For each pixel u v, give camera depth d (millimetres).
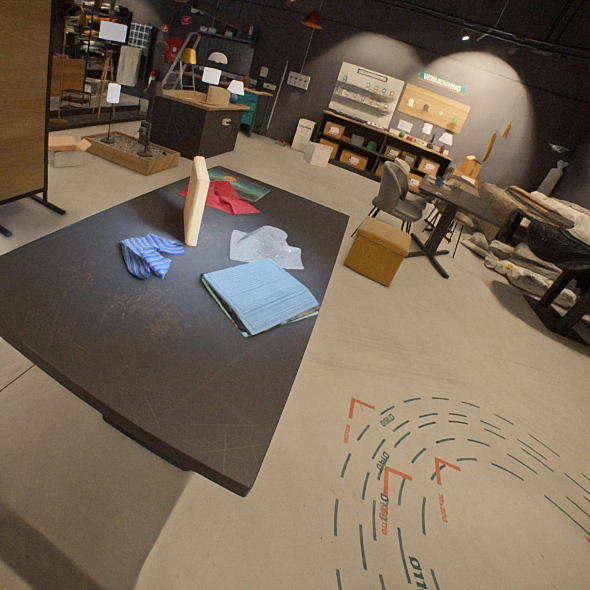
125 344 568
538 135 5053
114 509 864
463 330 2300
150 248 828
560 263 2537
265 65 6407
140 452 1044
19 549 745
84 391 466
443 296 2710
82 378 480
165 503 919
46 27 1708
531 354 2227
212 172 1527
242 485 405
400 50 5435
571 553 1097
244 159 4841
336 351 1794
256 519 943
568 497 1276
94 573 741
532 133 5079
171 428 454
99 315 608
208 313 705
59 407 1089
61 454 951
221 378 564
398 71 5583
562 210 3778
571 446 1527
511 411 1643
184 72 6334
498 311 2732
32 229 1995
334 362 1713
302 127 6270
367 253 2578
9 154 1840
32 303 576
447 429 1445
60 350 510
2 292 573
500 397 1727
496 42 4819
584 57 4071
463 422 1503
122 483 934
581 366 2256
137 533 829
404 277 2835
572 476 1372
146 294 702
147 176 3308
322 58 5981
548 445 1491
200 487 993
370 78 5794
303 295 818
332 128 6034
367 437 1328
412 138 5875
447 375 1809
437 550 976
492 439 1441
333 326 1987
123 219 951
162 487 960
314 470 1144
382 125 6024
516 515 1146
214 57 4418
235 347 639
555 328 2703
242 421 497
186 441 442
